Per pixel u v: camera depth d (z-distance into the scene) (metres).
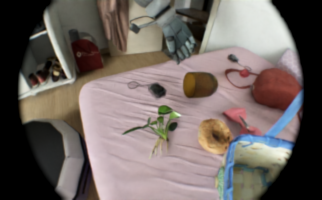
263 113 0.370
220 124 0.303
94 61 1.285
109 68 1.400
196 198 0.213
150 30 1.520
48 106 0.967
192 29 2.116
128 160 0.252
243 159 0.219
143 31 1.499
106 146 0.267
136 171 0.239
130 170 0.239
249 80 0.494
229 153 0.164
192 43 0.364
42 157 0.477
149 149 0.272
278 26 0.571
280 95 0.338
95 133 0.286
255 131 0.304
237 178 0.233
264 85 0.358
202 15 1.792
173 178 0.234
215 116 0.350
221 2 0.824
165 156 0.263
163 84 0.424
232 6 0.768
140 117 0.328
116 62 1.495
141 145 0.276
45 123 0.599
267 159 0.202
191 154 0.270
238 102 0.393
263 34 0.666
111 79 0.425
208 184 0.230
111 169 0.236
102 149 0.261
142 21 1.412
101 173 0.232
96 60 1.292
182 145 0.285
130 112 0.337
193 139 0.298
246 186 0.220
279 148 0.181
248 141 0.184
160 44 1.702
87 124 0.306
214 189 0.223
